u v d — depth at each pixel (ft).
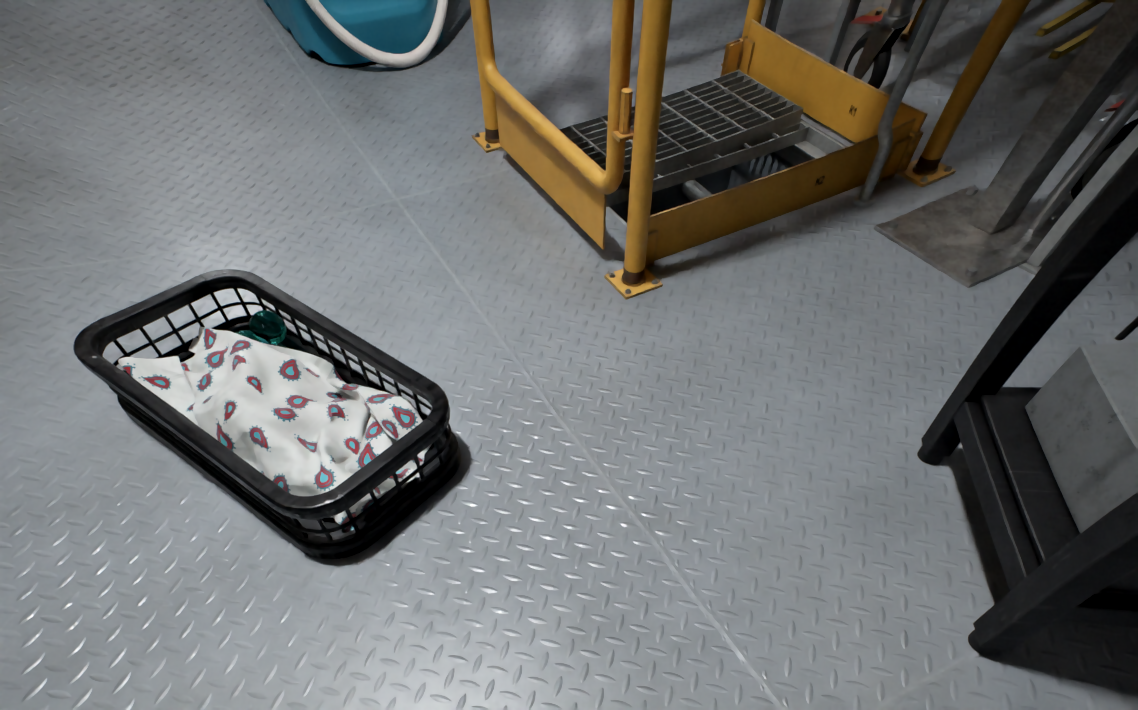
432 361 4.026
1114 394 2.592
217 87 6.009
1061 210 4.768
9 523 3.318
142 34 6.349
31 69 5.804
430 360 4.031
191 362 3.758
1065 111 4.167
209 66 6.192
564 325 4.222
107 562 3.183
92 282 4.437
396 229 4.866
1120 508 2.178
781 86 5.867
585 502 3.374
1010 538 2.679
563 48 6.634
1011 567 2.656
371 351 3.453
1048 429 2.857
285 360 3.711
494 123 5.462
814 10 6.845
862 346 4.056
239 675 2.838
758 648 2.884
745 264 4.576
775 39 5.786
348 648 2.903
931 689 2.775
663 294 4.397
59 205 4.890
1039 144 4.283
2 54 5.849
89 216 4.848
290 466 3.278
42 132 5.364
